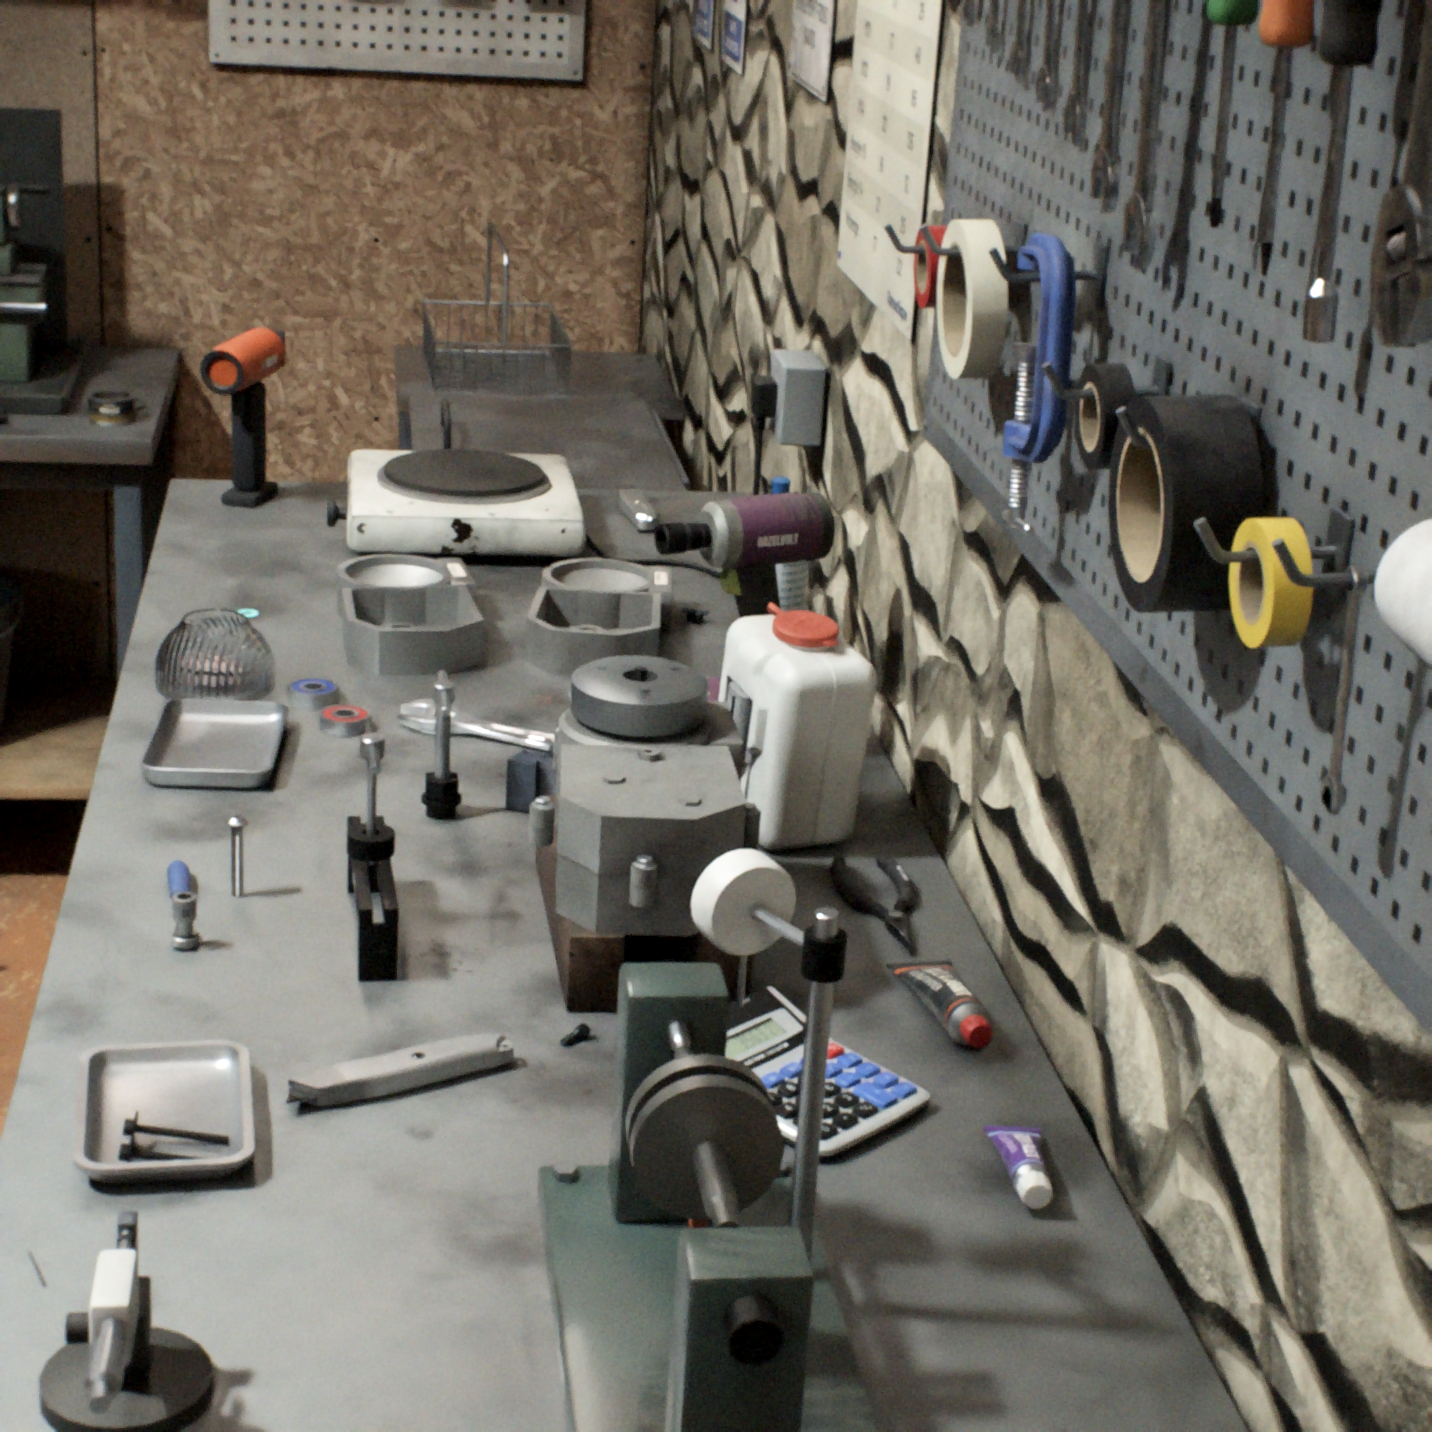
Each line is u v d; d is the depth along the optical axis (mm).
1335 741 1129
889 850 2073
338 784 2134
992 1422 1350
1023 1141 1595
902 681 2241
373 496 2761
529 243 4205
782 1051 1691
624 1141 1452
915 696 2189
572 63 4091
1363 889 1174
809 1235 1420
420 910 1909
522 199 4177
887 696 2303
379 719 2286
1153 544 1368
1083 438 1485
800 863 2037
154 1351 1333
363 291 4196
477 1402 1339
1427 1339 1148
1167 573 1292
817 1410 1314
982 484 1886
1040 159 1737
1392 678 1144
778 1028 1714
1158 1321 1451
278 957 1820
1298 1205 1303
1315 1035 1282
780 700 1985
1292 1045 1313
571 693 1875
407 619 2517
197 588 2611
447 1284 1441
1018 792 1851
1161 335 1474
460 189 4158
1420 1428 1155
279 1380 1347
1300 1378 1299
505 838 2048
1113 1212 1560
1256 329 1320
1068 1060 1717
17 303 3795
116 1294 1238
